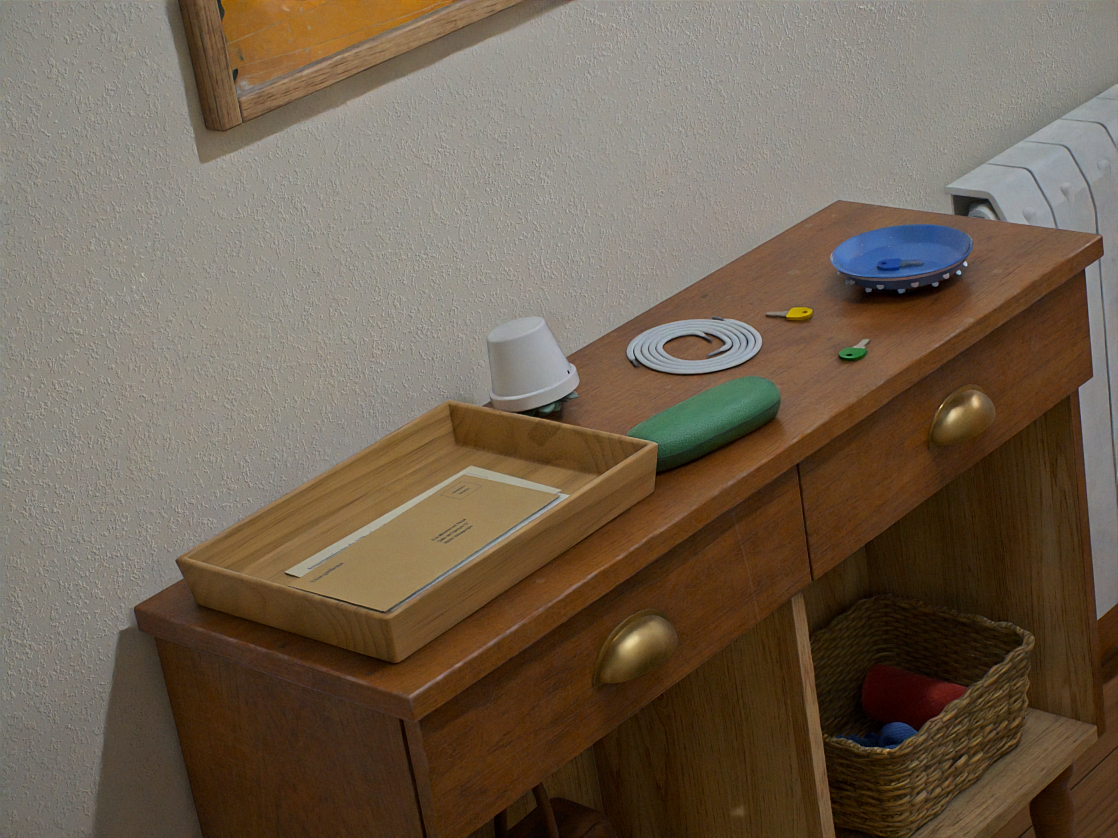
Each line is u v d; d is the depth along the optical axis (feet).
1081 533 8.960
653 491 7.254
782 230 9.089
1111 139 9.965
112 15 6.780
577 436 7.363
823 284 8.493
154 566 7.183
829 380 7.774
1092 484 10.116
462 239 7.893
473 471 7.478
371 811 6.785
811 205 9.193
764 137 8.929
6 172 6.609
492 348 7.732
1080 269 8.459
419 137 7.688
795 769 8.019
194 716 7.181
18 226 6.663
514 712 6.766
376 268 7.641
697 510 7.137
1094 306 9.914
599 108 8.267
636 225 8.494
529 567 6.881
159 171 6.978
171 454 7.165
